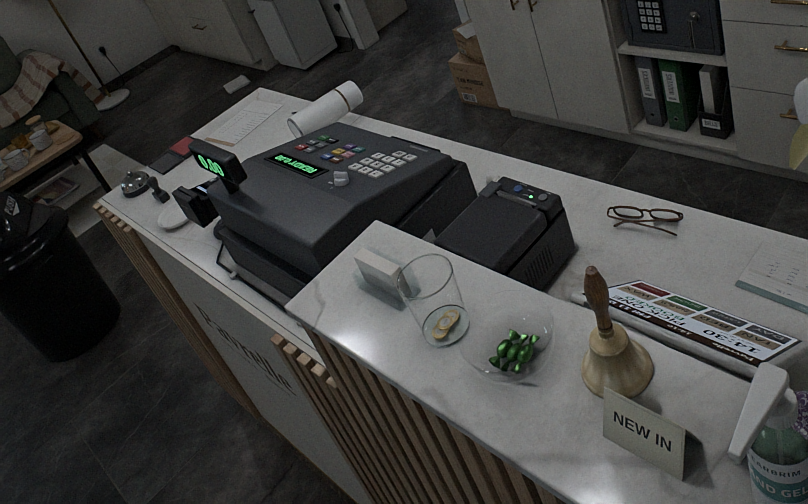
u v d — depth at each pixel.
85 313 2.782
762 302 1.039
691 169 2.652
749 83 2.274
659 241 1.202
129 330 2.850
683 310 0.967
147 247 1.798
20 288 2.599
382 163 1.369
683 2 2.336
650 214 1.232
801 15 2.027
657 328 0.881
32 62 4.505
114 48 5.330
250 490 2.056
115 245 3.438
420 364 0.883
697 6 2.308
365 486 1.491
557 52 2.795
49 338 2.729
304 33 4.488
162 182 1.929
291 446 2.058
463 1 3.614
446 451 0.907
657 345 0.804
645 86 2.673
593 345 0.766
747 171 2.552
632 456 0.705
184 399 2.439
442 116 3.538
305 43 4.504
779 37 2.112
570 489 0.696
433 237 1.357
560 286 1.183
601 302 0.726
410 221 1.307
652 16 2.440
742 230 1.167
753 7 2.115
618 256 1.201
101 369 2.701
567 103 2.925
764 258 1.103
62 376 2.735
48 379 2.745
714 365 0.972
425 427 0.912
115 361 2.716
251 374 1.813
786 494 0.579
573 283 1.180
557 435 0.748
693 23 2.355
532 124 3.233
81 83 4.418
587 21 2.596
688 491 0.661
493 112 3.424
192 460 2.210
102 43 5.252
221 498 2.063
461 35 3.396
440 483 1.025
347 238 1.216
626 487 0.682
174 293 1.883
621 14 2.593
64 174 3.996
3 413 2.658
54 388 2.690
